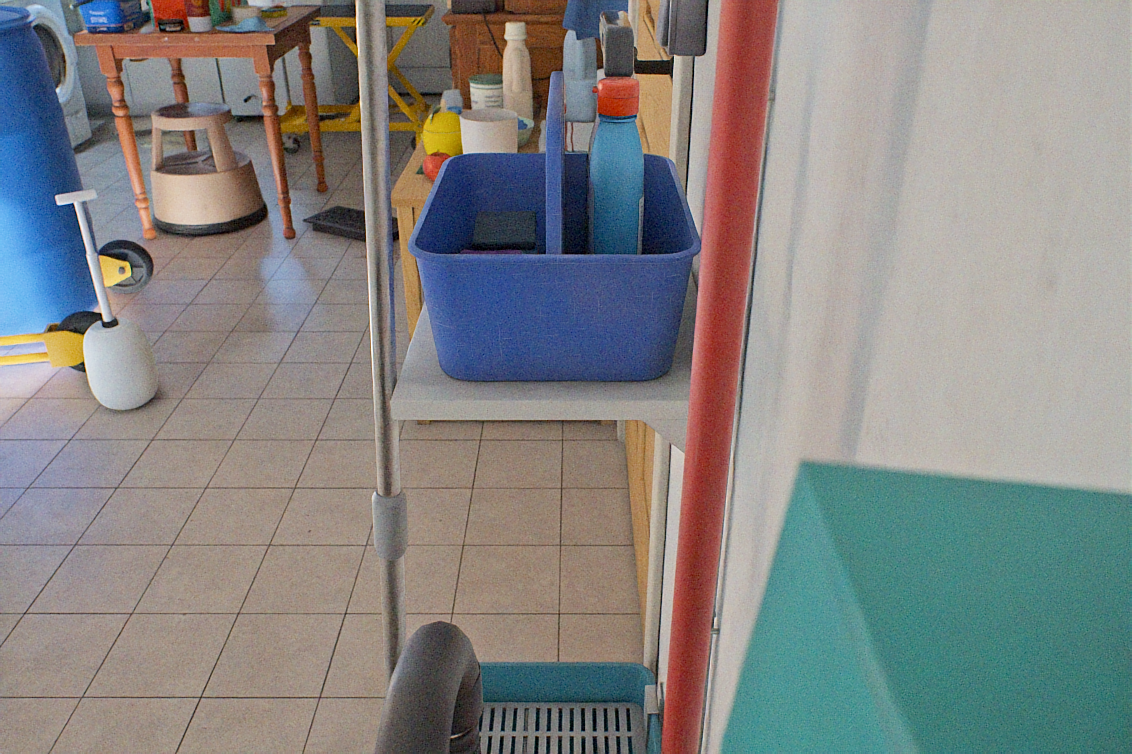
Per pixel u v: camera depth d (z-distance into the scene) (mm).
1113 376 218
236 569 1877
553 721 1335
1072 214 236
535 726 1391
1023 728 106
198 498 2087
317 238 3545
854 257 418
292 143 4554
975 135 293
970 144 296
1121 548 140
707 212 409
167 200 3527
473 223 949
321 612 1769
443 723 423
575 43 2584
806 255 505
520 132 2387
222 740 1510
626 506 2062
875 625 119
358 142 4775
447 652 468
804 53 509
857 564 129
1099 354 224
